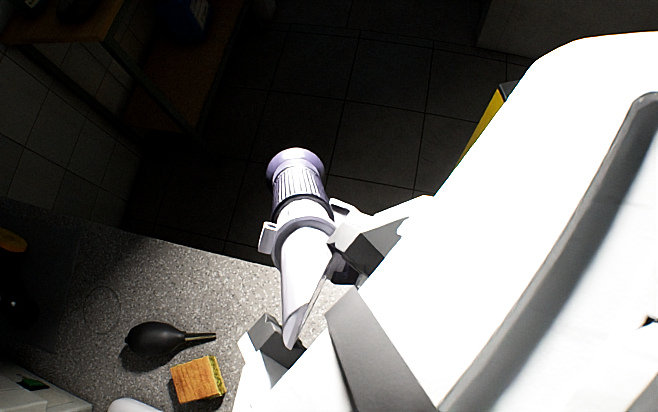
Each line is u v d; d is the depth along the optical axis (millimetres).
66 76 1057
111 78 1321
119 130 1436
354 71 1595
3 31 837
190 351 482
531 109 84
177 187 1564
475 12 1603
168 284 509
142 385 477
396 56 1589
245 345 122
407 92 1537
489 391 51
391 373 53
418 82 1543
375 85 1564
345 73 1597
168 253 521
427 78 1543
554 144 71
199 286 503
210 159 1522
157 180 1586
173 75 1407
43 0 804
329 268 142
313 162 247
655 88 59
